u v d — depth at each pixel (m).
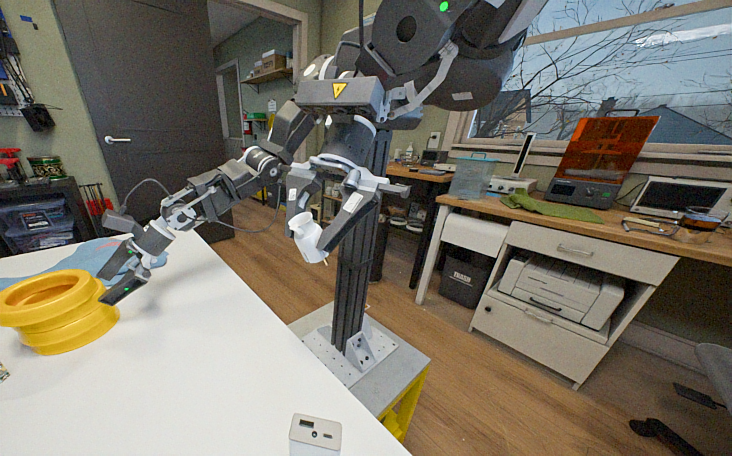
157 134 1.856
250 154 0.549
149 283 0.579
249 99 3.876
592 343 1.002
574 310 1.045
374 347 0.724
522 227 1.087
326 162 0.277
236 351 0.405
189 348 0.409
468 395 1.074
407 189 0.243
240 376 0.364
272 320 0.471
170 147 1.940
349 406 0.326
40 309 0.356
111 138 1.685
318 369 0.376
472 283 1.529
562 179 1.198
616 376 1.166
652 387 1.118
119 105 1.662
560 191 1.213
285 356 0.397
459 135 1.744
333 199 2.574
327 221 2.756
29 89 1.453
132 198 1.887
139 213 1.951
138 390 0.343
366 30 0.376
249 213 3.358
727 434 0.946
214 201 0.501
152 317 0.475
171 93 1.828
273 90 3.324
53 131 1.584
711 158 1.013
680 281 1.175
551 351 1.117
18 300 0.397
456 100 0.343
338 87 0.235
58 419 0.308
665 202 1.016
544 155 1.431
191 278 0.600
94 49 1.502
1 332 0.436
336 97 0.236
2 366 0.353
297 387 0.349
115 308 0.470
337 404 0.328
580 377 1.059
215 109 2.063
